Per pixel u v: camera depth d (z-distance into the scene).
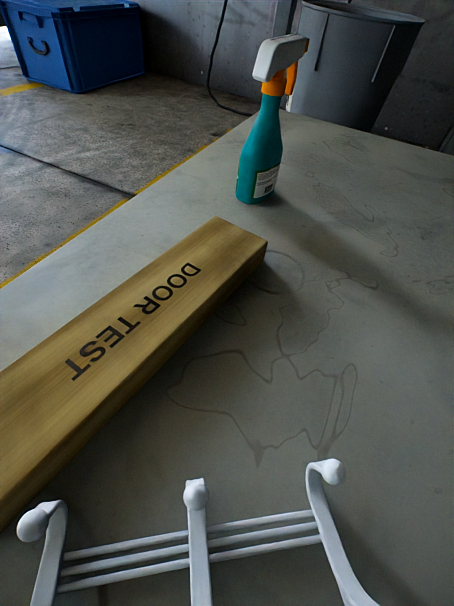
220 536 0.226
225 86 1.818
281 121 0.817
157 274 0.344
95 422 0.249
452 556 0.232
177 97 1.689
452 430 0.298
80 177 1.044
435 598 0.215
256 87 1.749
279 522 0.235
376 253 0.474
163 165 1.161
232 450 0.265
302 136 0.762
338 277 0.428
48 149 1.151
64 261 0.394
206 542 0.211
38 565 0.206
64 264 0.391
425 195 0.620
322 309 0.385
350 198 0.580
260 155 0.464
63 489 0.235
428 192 0.630
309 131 0.790
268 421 0.285
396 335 0.370
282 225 0.498
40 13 1.363
